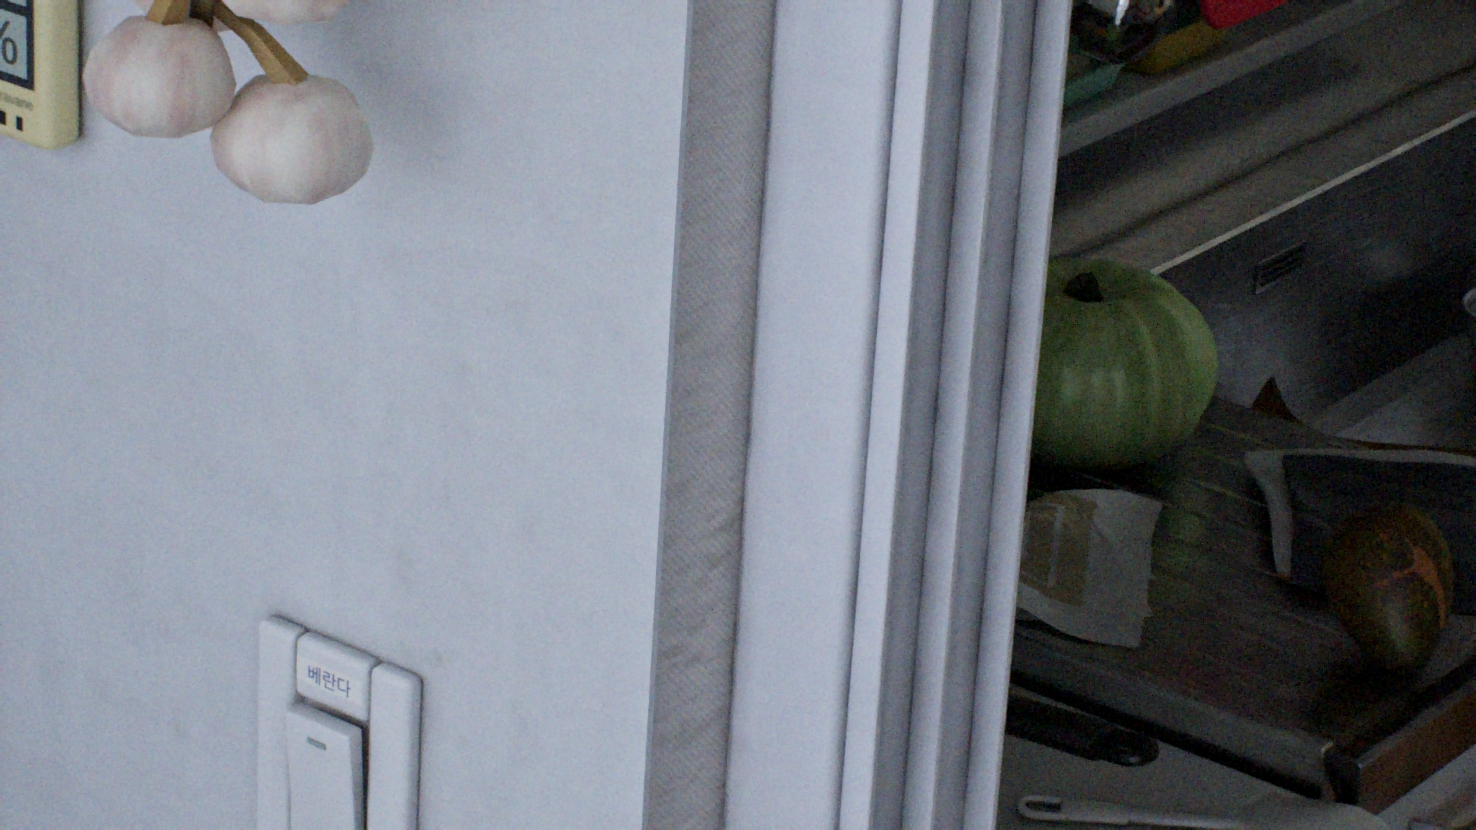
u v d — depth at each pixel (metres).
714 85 1.341
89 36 1.483
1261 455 2.670
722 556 1.424
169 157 1.476
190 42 1.325
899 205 1.352
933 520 1.431
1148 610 2.496
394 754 1.482
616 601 1.409
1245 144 3.156
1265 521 2.619
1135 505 2.617
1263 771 2.372
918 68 1.331
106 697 1.581
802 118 1.358
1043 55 1.396
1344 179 3.179
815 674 1.424
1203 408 2.682
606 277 1.370
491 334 1.408
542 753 1.451
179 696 1.556
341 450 1.467
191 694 1.552
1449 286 3.371
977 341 1.426
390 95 1.404
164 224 1.488
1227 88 3.109
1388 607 2.415
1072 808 2.309
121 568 1.555
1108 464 2.641
